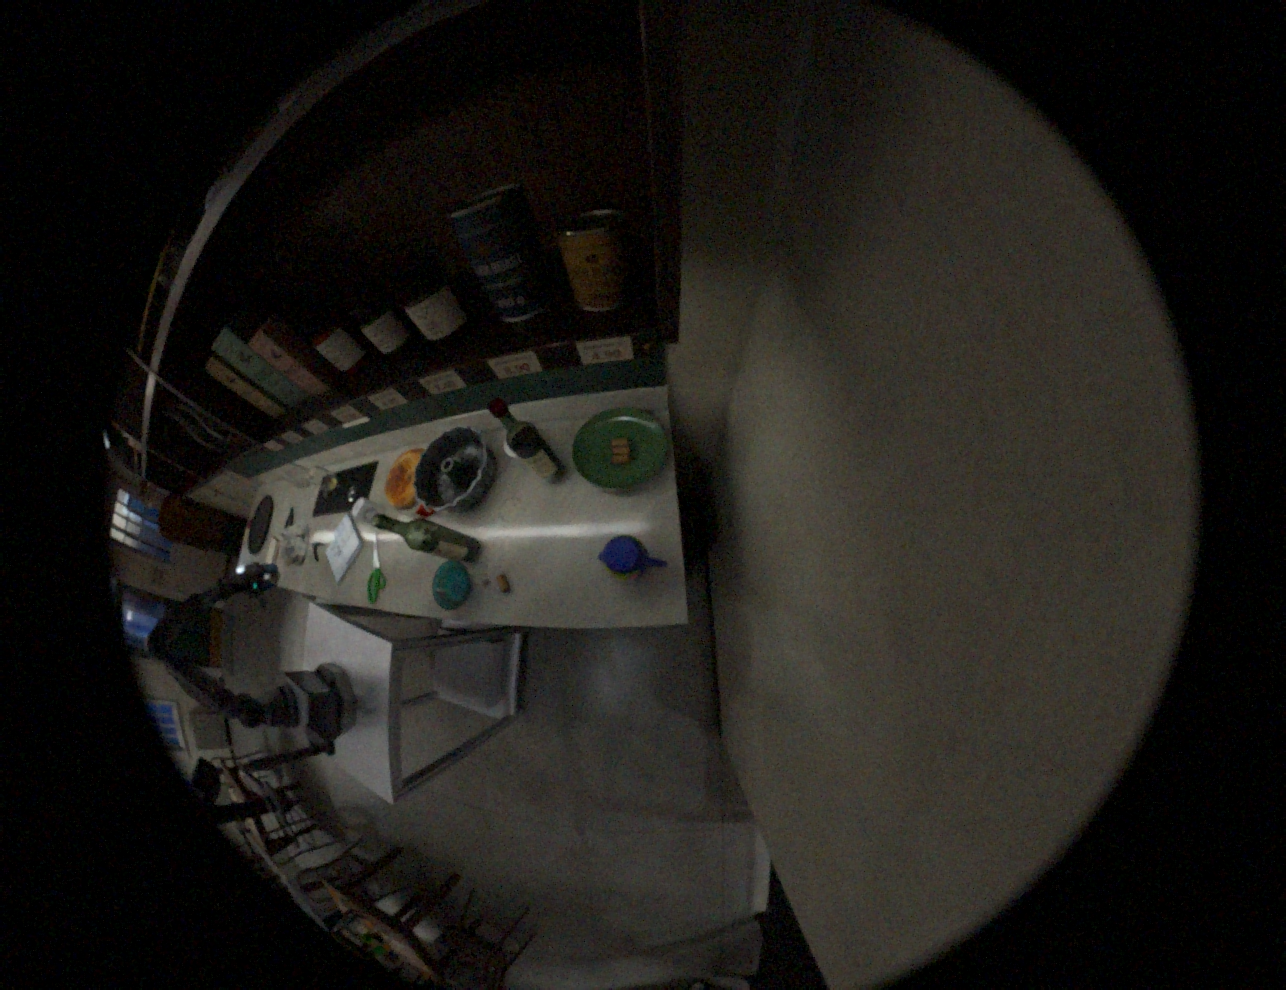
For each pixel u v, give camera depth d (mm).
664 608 593
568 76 118
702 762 1113
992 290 85
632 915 662
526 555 651
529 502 702
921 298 145
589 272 223
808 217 247
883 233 154
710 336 566
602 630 1407
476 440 740
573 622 589
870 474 254
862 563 271
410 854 719
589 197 280
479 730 1189
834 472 323
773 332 439
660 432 712
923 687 161
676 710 1233
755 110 165
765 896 678
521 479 728
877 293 191
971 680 116
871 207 152
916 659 177
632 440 742
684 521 1606
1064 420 62
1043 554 79
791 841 308
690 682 1285
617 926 608
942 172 71
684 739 1170
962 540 144
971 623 128
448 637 784
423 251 293
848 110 101
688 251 382
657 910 683
